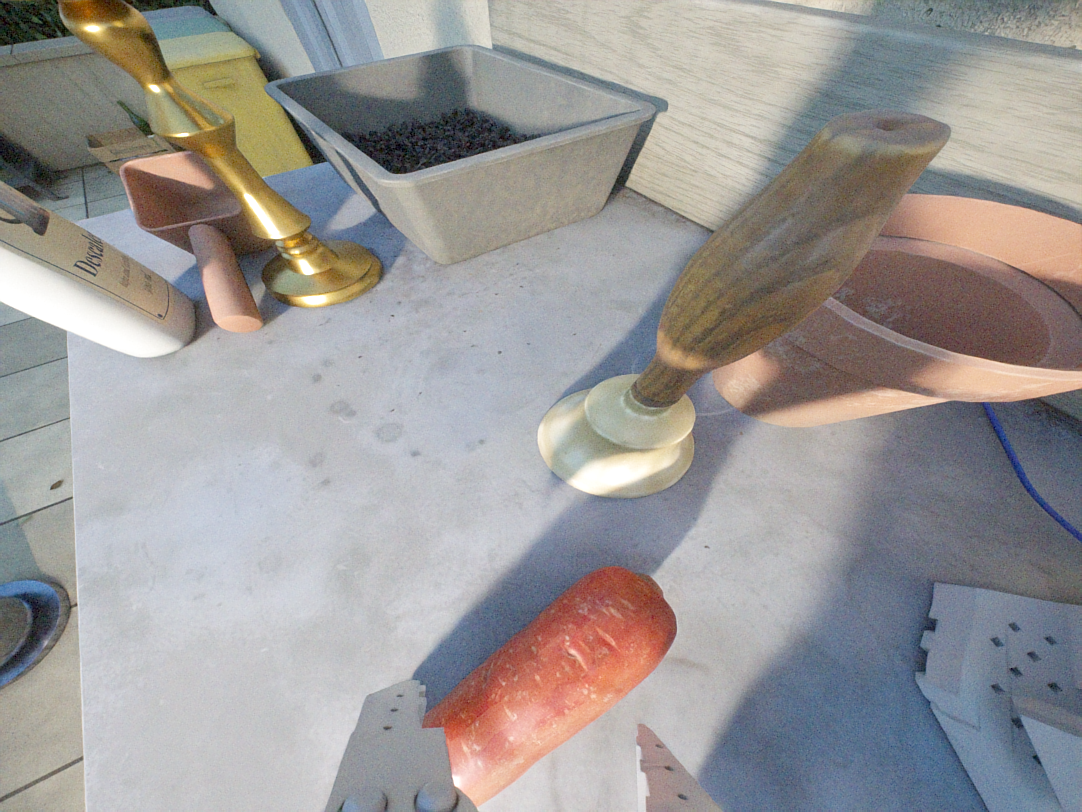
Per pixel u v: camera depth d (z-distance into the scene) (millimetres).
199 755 124
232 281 228
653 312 235
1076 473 167
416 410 199
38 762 710
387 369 216
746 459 177
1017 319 131
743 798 114
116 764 124
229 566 158
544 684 101
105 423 202
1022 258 130
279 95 259
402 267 270
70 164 2173
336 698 132
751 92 205
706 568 151
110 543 165
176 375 220
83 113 2024
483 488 173
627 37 241
